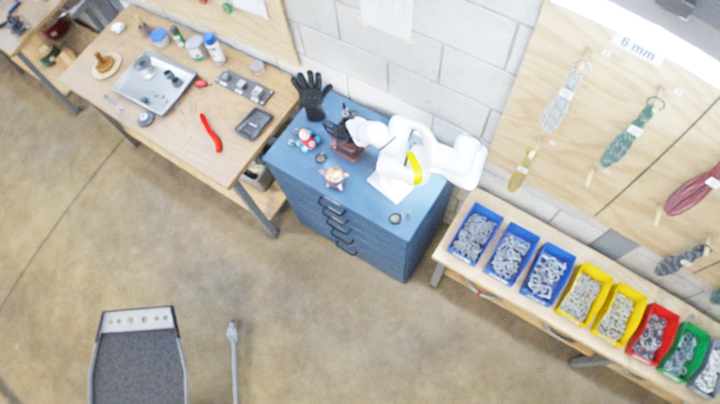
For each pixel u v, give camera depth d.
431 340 2.543
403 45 1.549
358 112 1.983
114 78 2.302
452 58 1.463
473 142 1.487
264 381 2.515
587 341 1.801
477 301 2.608
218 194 2.988
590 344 1.795
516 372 2.439
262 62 2.249
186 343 2.623
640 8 0.407
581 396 2.355
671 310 1.813
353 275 2.719
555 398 2.365
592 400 2.340
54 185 3.126
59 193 3.095
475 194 2.089
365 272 2.721
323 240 2.815
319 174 1.947
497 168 1.898
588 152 1.423
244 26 2.021
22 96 3.532
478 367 2.467
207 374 2.547
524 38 1.206
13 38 2.581
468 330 2.549
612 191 1.515
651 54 0.963
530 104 1.400
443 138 1.945
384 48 1.626
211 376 2.541
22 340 2.678
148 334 1.934
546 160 1.604
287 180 2.073
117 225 2.956
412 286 2.669
